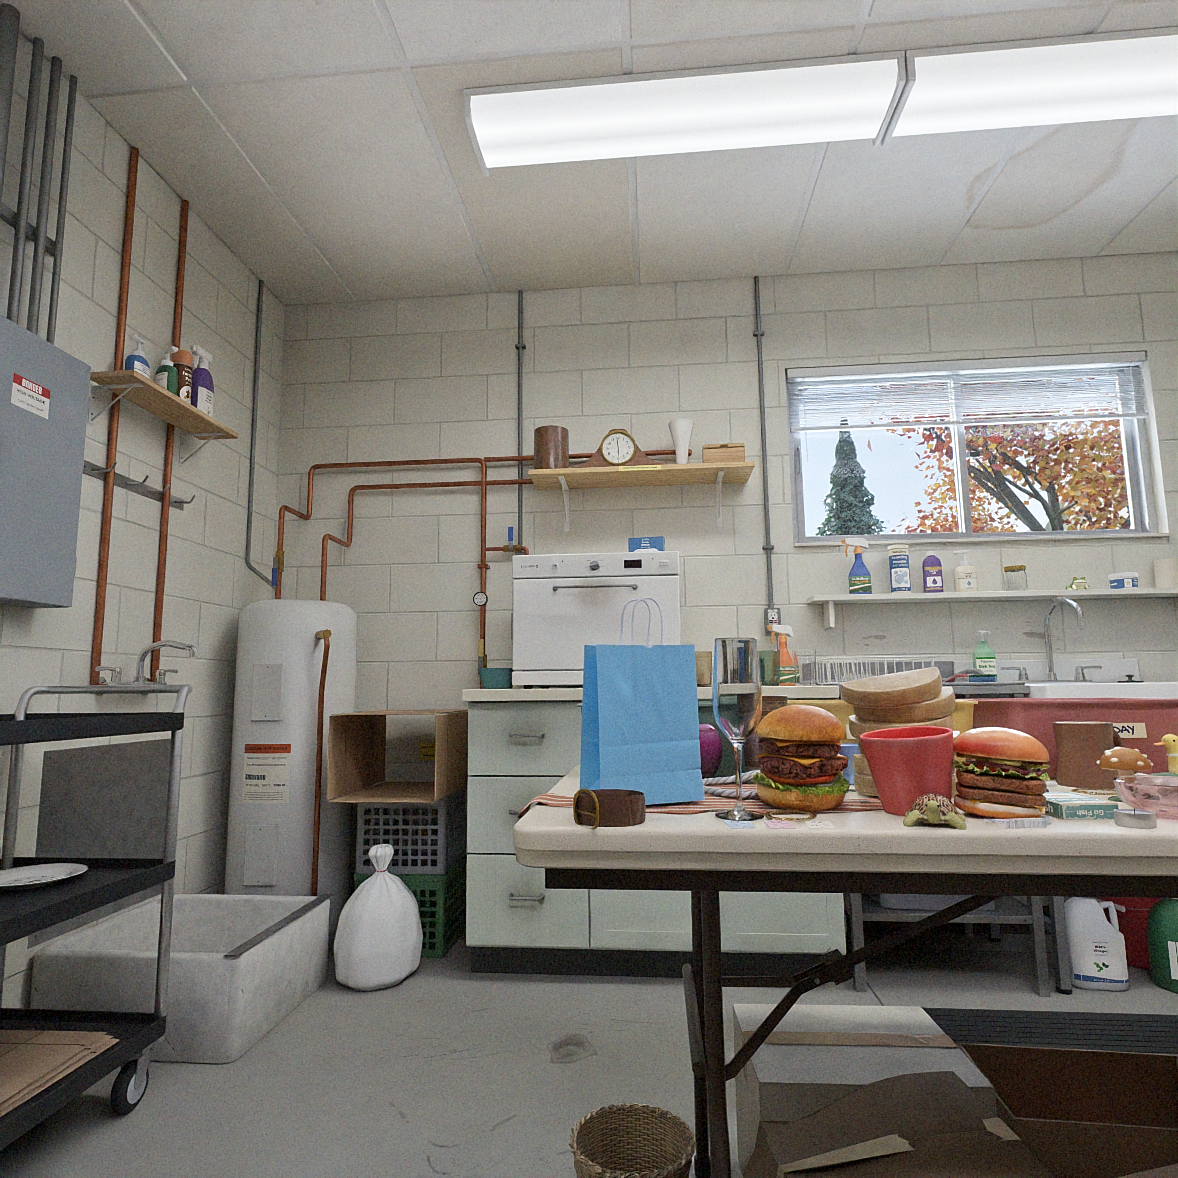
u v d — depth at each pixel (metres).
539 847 0.854
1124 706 1.246
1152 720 1.243
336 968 2.296
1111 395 2.984
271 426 3.222
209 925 2.407
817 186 2.590
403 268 3.067
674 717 1.022
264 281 3.152
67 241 2.106
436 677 3.075
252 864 2.552
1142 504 2.973
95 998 1.884
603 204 2.673
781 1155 1.002
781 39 2.001
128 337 2.345
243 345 3.013
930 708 1.033
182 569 2.588
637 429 3.130
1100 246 2.974
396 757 3.047
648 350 3.171
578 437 3.150
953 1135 0.943
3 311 1.891
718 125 2.181
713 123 2.174
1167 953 2.218
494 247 2.926
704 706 1.313
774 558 3.005
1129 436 3.033
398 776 3.036
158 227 2.502
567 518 3.103
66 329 2.095
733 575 3.012
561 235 2.853
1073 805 0.879
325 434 3.263
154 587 2.441
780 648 2.753
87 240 2.182
